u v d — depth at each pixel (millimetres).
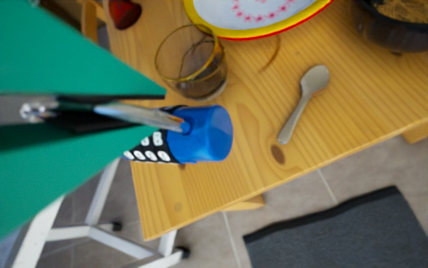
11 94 1093
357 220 758
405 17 223
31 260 361
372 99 216
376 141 203
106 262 1044
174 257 809
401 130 199
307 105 237
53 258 1162
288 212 848
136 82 59
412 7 224
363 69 229
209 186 243
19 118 456
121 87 55
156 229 246
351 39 246
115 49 403
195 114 75
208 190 241
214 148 73
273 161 228
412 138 759
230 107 270
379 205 752
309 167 213
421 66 211
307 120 231
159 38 369
